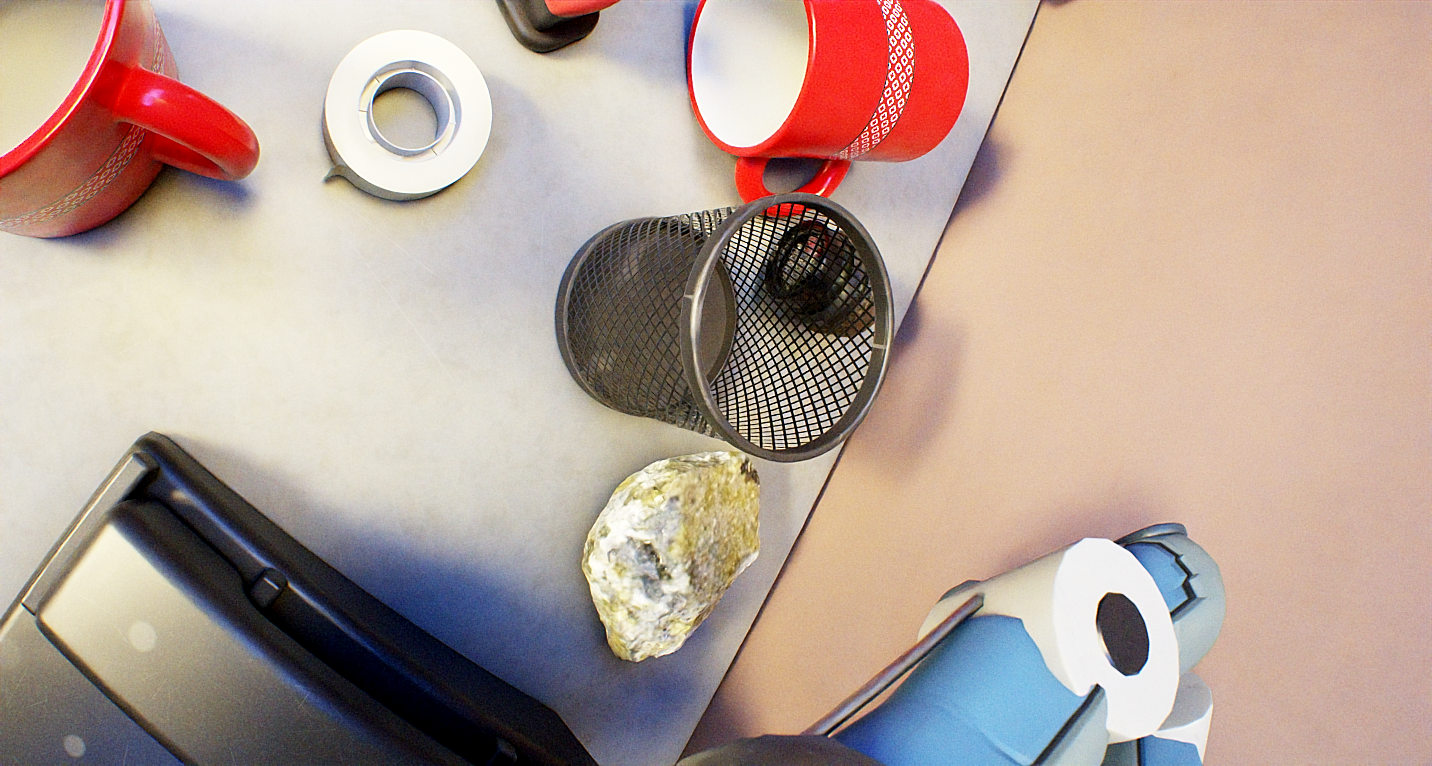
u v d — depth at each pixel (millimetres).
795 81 306
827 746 66
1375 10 242
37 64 140
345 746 147
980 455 305
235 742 137
